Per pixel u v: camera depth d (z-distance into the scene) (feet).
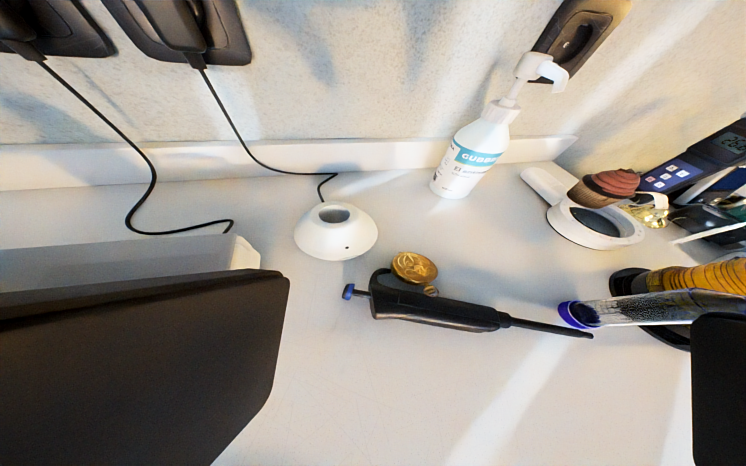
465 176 0.886
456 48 0.726
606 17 0.711
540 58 0.549
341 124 0.894
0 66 0.539
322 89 0.753
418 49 0.704
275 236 0.791
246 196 0.907
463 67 0.789
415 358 0.582
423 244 0.842
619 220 0.992
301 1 0.549
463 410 0.521
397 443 0.471
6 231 0.690
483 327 0.580
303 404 0.496
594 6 0.674
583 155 1.540
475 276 0.773
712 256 1.299
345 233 0.662
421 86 0.820
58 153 0.709
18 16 0.435
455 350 0.606
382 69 0.736
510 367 0.593
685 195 1.516
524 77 0.594
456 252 0.834
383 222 0.896
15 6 0.432
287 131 0.870
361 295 0.632
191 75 0.638
